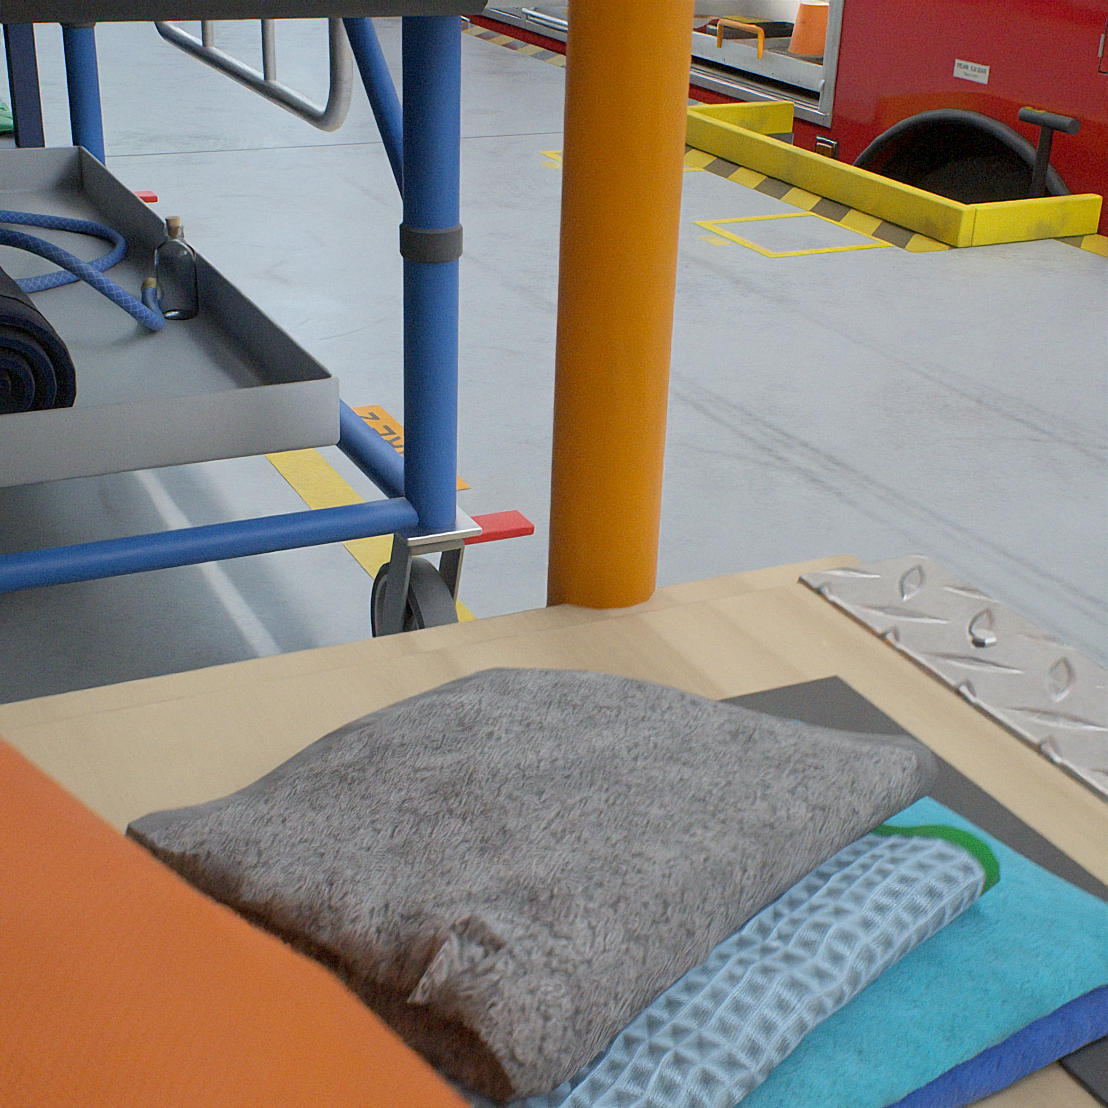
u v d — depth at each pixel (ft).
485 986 0.957
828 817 1.129
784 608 1.713
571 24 1.533
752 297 8.881
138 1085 0.514
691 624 1.674
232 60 6.396
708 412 7.242
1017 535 6.146
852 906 1.089
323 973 0.691
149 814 1.171
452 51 3.986
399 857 1.086
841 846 1.143
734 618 1.689
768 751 1.180
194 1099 0.511
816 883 1.128
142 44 15.964
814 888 1.122
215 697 1.514
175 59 15.255
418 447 4.371
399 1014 1.025
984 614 1.701
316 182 11.002
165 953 0.595
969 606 1.716
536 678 1.304
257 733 1.460
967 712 1.533
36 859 0.648
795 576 1.815
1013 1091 1.092
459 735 1.201
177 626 5.292
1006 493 6.510
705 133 12.229
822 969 1.041
